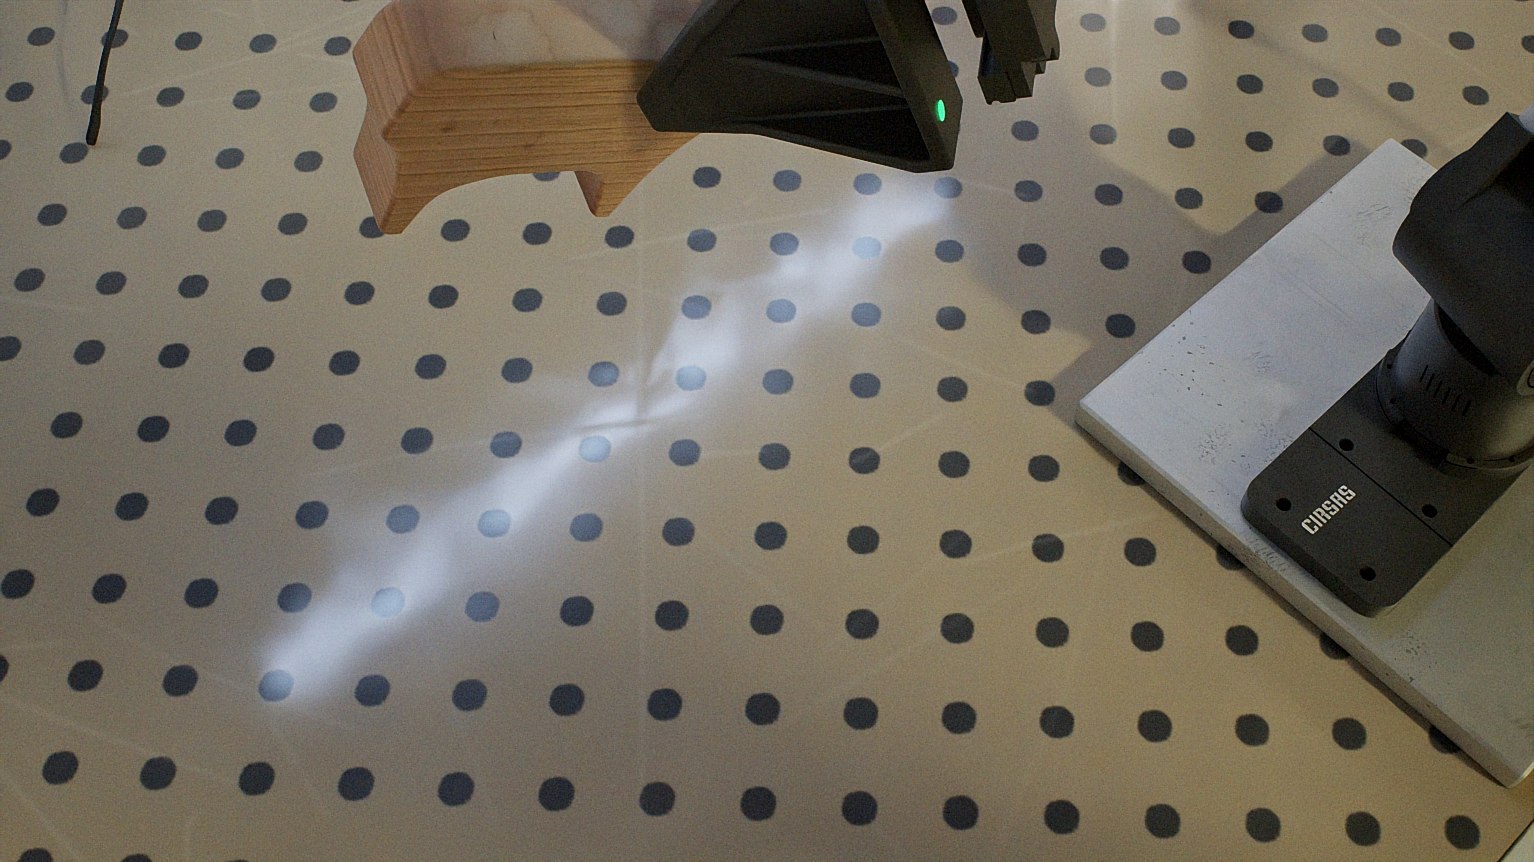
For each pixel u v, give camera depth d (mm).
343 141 747
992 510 650
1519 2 807
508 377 680
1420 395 621
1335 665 617
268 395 674
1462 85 776
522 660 613
